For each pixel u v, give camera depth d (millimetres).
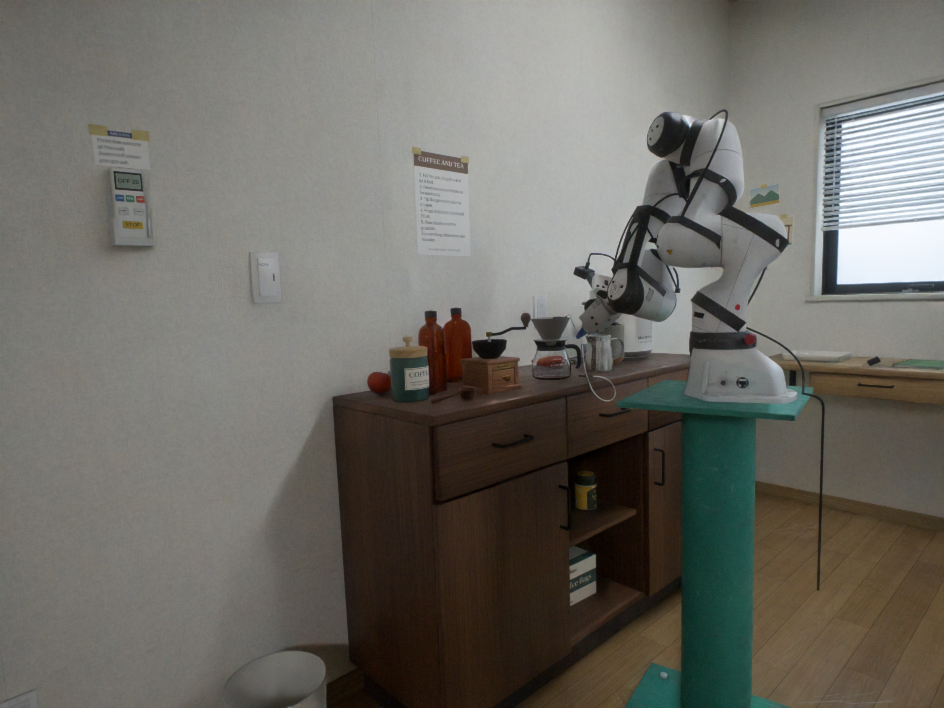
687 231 1243
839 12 2629
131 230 1199
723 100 2970
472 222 1866
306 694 1397
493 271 1941
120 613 1250
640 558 1897
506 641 1443
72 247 1156
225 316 1363
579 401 1588
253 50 1372
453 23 1769
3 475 1103
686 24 2685
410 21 1664
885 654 1729
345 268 1568
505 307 1989
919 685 1593
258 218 1402
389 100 1632
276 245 1436
